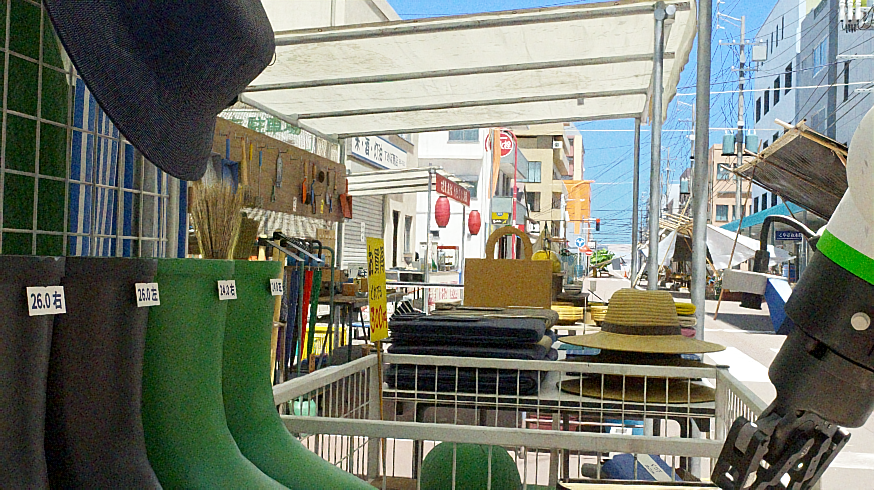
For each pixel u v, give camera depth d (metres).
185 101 0.856
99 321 0.665
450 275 16.658
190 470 0.805
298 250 5.645
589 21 5.087
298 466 0.928
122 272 0.671
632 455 1.609
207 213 5.290
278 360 6.331
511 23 5.008
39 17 1.037
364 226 21.822
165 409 0.807
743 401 1.506
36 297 0.561
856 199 0.552
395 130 8.664
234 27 0.832
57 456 0.658
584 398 1.989
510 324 2.050
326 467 0.942
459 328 2.033
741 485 0.696
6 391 0.553
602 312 5.001
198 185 5.290
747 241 32.414
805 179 18.103
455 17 4.980
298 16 19.536
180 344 0.810
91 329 0.663
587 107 7.614
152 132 0.830
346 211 8.469
